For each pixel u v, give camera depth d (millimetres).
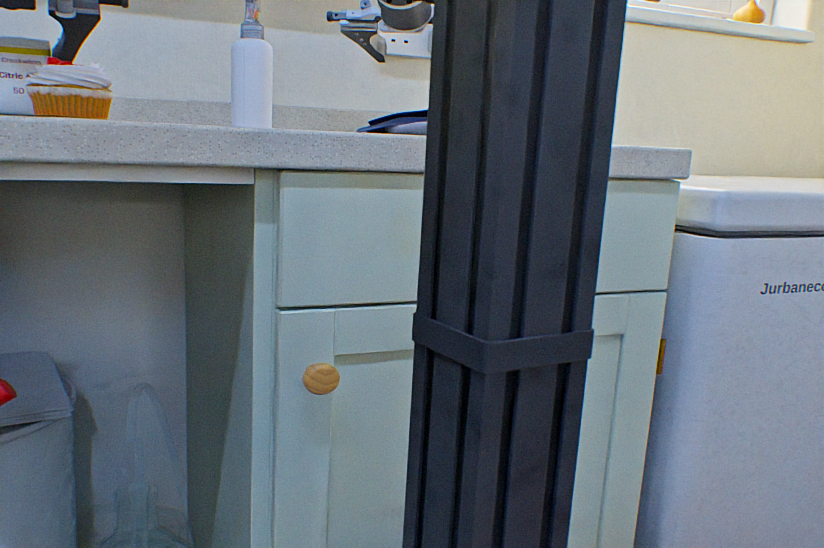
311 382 694
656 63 1500
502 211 313
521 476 352
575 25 311
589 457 900
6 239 1087
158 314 1195
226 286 843
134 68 1132
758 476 974
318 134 666
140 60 1133
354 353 740
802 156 1714
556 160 322
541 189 321
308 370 696
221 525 938
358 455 775
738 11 1586
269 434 744
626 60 1471
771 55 1613
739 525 981
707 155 1604
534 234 324
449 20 336
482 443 335
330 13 839
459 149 333
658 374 900
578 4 310
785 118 1668
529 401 344
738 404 929
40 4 1066
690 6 1657
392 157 698
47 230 1106
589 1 313
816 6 1631
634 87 1492
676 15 1457
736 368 914
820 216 907
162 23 1133
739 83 1595
